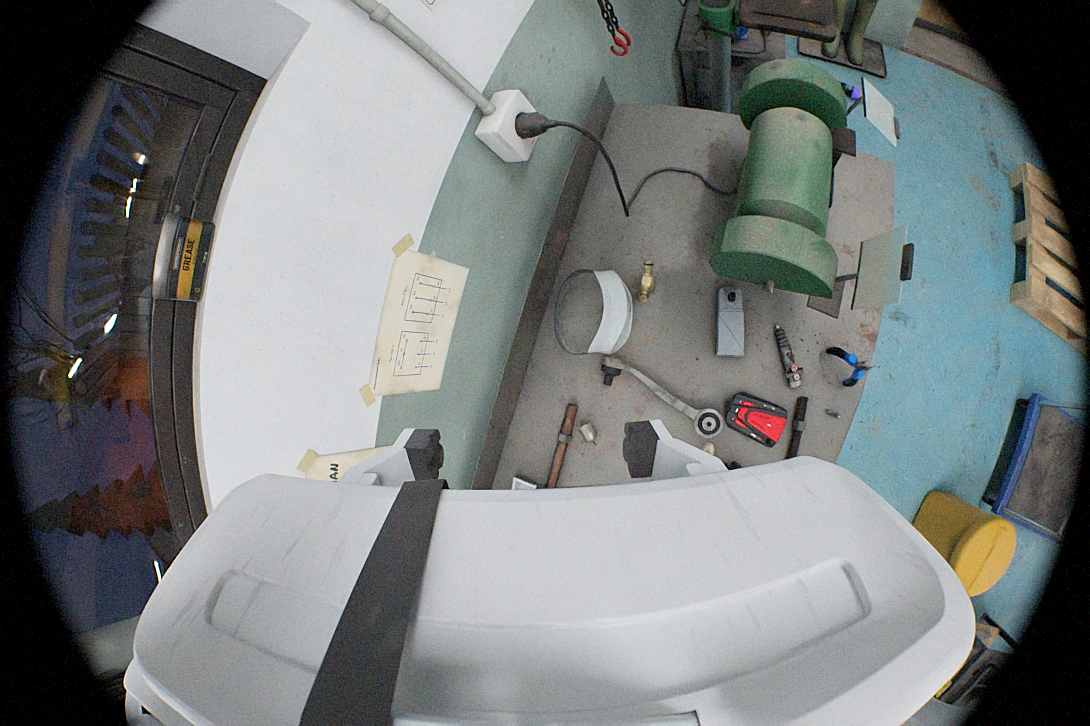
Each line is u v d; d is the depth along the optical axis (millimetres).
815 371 429
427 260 392
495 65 321
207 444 202
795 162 272
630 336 582
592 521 66
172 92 114
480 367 588
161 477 238
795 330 445
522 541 62
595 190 603
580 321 626
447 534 63
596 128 552
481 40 280
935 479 735
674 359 546
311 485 75
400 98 250
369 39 180
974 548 399
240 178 161
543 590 51
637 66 648
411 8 187
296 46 136
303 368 289
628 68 613
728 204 486
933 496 707
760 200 312
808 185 271
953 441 694
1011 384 501
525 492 77
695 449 101
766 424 454
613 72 566
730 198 483
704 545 56
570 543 61
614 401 597
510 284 576
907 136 680
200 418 198
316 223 245
